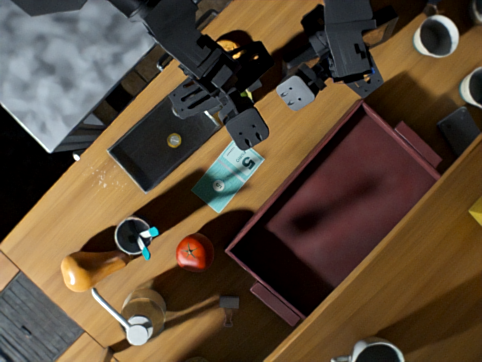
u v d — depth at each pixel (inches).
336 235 49.92
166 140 48.79
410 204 50.15
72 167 48.62
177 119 48.75
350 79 39.68
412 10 49.53
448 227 33.16
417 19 49.60
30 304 50.15
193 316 49.79
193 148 48.94
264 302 48.43
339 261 50.05
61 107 47.74
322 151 49.50
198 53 35.18
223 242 49.62
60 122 47.80
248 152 49.33
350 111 48.08
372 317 33.17
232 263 49.75
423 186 50.14
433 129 50.14
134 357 49.69
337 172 49.66
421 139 48.45
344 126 49.50
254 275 48.23
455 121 49.67
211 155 49.21
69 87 47.70
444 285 33.33
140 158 48.74
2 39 47.16
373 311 33.16
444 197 33.06
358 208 49.91
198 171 49.21
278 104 49.30
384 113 49.83
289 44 49.10
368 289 33.08
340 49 37.18
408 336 33.36
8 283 48.85
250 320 50.08
